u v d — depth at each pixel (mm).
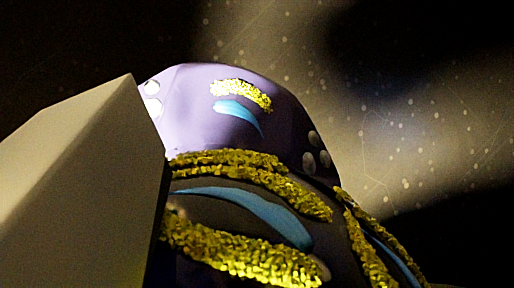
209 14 203
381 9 215
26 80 193
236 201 68
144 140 63
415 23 219
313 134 126
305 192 71
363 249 66
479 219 232
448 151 227
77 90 196
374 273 64
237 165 76
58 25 193
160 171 65
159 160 65
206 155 79
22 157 51
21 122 194
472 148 229
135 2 197
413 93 221
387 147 221
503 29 227
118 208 53
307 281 60
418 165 224
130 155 59
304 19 210
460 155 228
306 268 61
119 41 198
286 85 211
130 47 199
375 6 215
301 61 211
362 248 66
